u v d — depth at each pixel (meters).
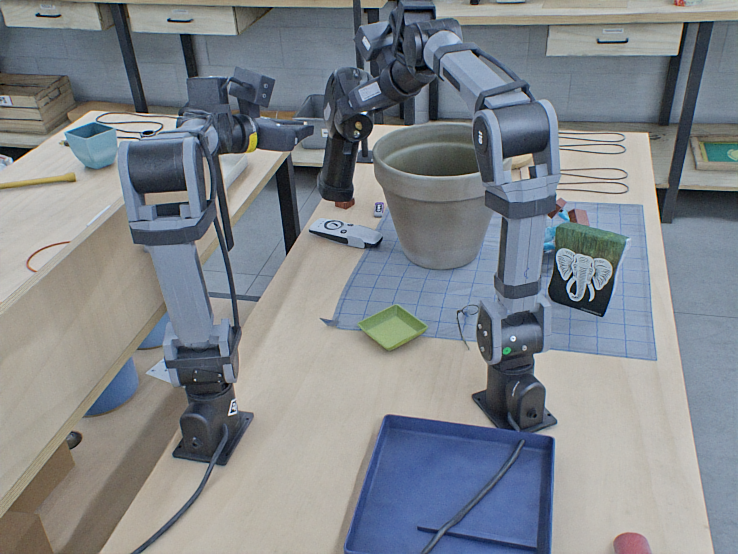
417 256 1.421
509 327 1.019
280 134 1.248
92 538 1.662
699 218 3.246
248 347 1.265
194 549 0.938
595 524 0.937
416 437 1.067
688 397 2.353
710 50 3.457
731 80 3.502
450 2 3.103
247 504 0.990
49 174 1.887
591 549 0.908
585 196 1.641
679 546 0.908
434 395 1.141
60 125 4.063
